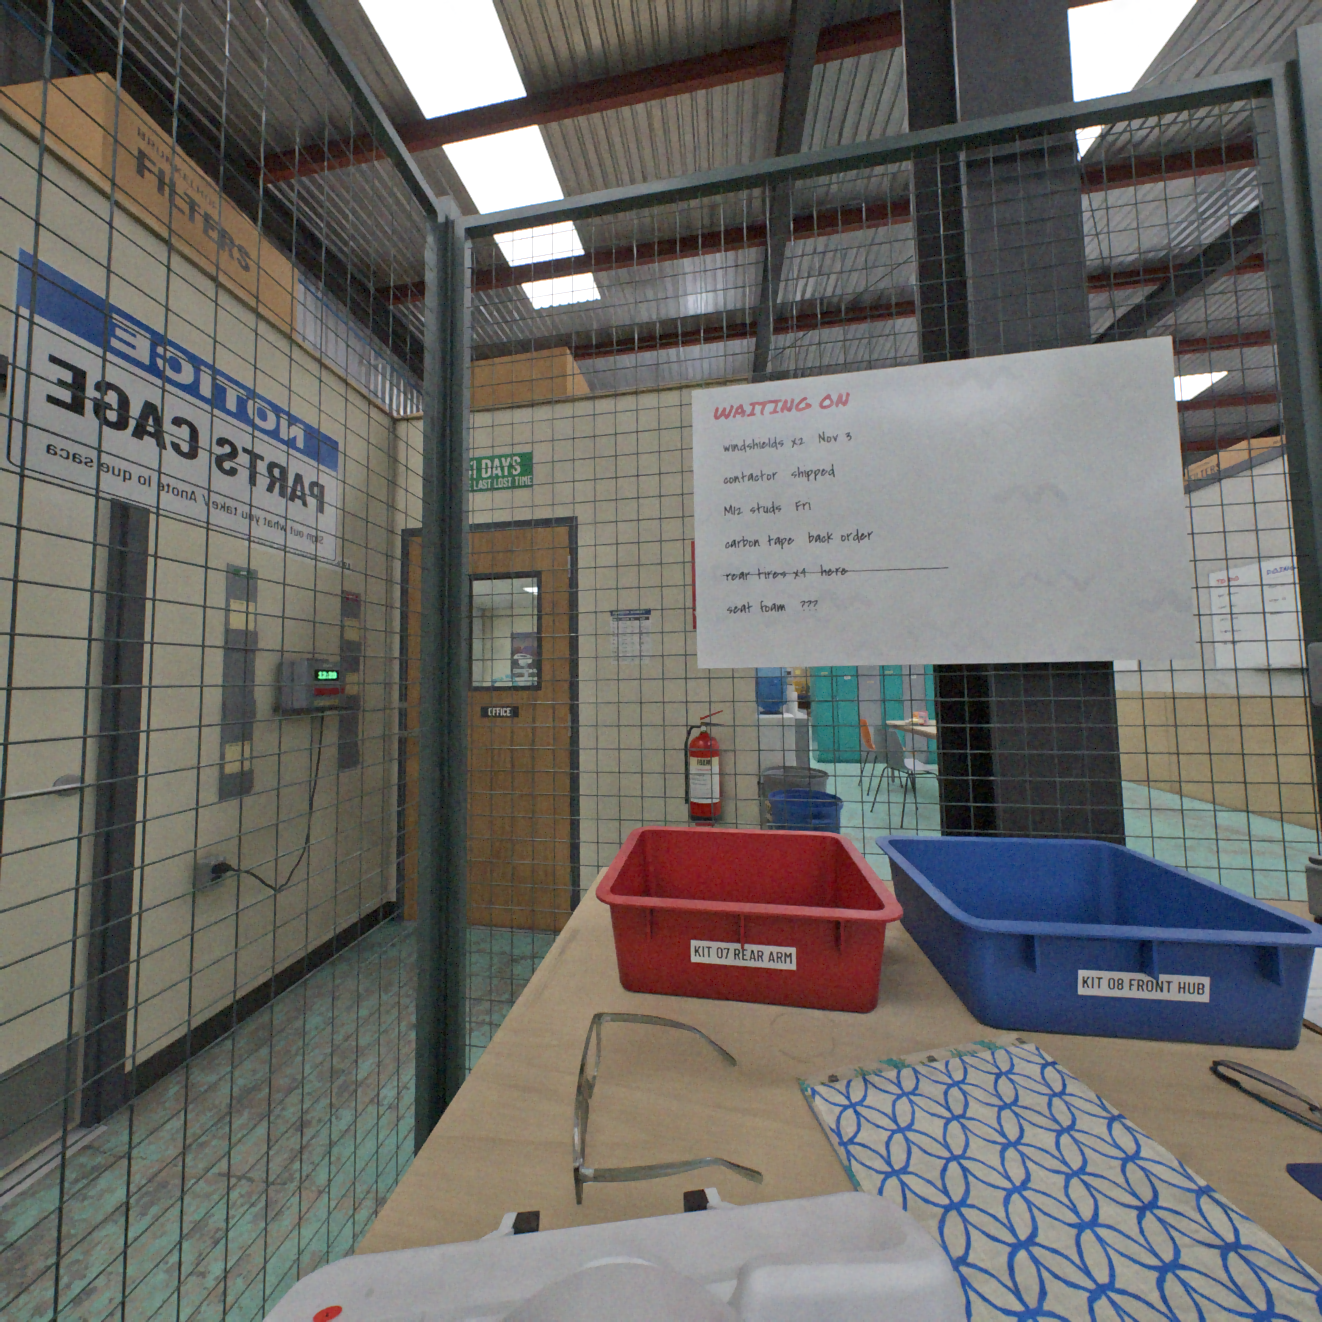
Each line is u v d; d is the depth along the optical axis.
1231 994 0.437
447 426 1.024
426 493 0.988
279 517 0.669
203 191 1.721
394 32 3.247
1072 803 0.846
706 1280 0.127
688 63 3.467
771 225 4.628
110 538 1.365
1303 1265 0.276
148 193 1.545
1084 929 0.442
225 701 1.617
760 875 0.721
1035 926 0.448
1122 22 3.323
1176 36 3.412
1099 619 0.809
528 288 5.611
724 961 0.509
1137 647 0.797
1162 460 0.806
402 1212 0.314
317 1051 1.530
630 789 2.202
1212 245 5.028
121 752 1.345
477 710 2.348
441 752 0.986
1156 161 4.286
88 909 1.306
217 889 1.588
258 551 1.756
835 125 3.920
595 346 6.694
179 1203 1.087
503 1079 0.418
